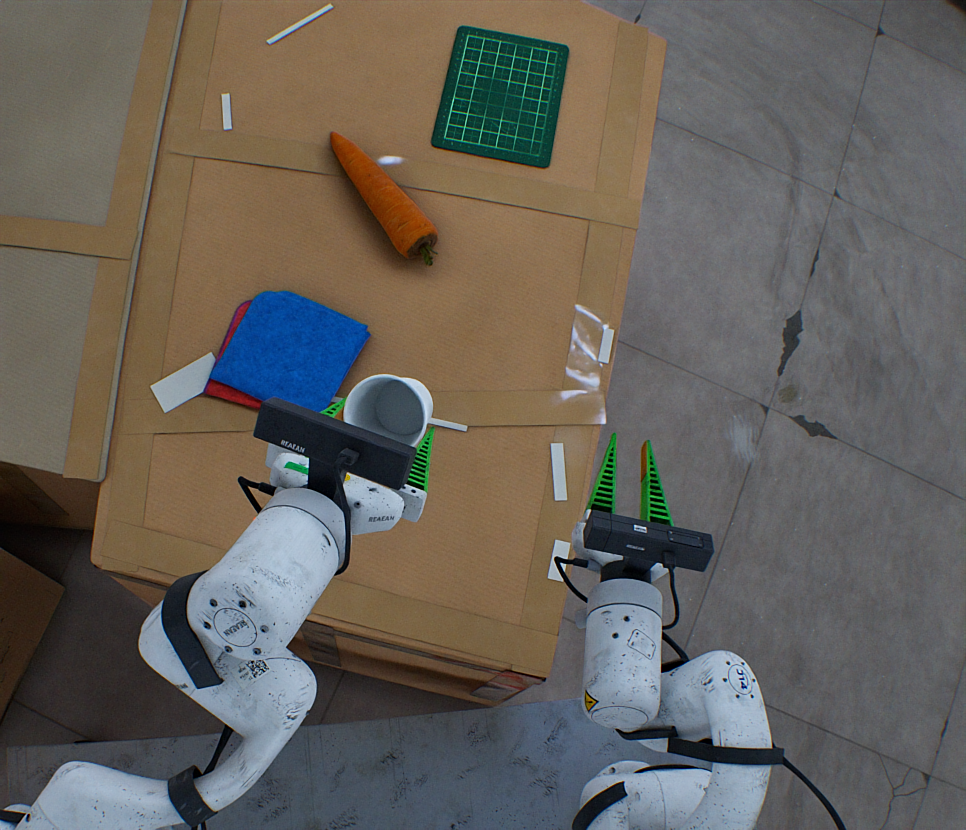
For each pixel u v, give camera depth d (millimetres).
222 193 1410
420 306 1367
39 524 1856
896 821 1746
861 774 1769
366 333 1343
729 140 2102
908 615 1844
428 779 1392
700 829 880
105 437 1313
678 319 1990
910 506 1898
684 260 2024
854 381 1963
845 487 1907
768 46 2174
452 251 1389
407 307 1367
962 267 2036
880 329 1993
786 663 1821
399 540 1287
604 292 1375
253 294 1370
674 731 942
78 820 712
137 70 1459
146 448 1314
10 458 1305
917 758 1776
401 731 1408
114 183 1408
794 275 2020
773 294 2008
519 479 1308
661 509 1060
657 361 1967
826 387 1959
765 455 1921
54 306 1360
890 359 1977
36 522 1841
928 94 2154
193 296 1369
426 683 1678
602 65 1474
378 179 1362
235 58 1471
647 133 1443
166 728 1785
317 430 776
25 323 1353
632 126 1445
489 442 1320
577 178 1421
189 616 719
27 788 1381
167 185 1412
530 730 1409
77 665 1811
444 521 1294
